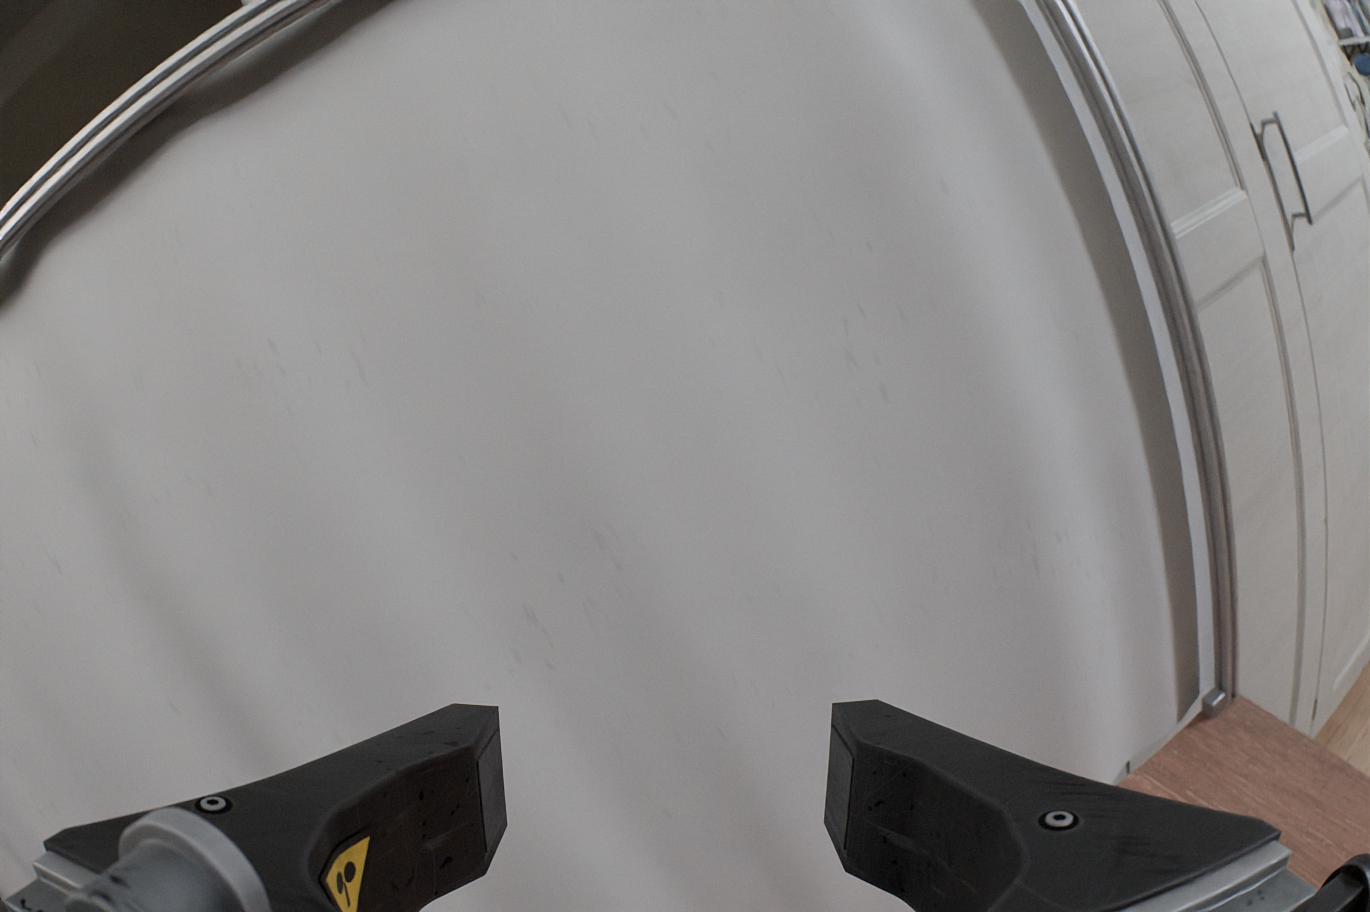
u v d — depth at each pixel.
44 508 0.352
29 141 0.872
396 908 0.090
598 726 0.422
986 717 0.455
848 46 0.358
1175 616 0.461
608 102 0.357
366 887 0.084
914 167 0.374
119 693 0.375
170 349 0.349
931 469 0.415
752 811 0.438
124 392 0.347
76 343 0.335
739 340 0.388
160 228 0.334
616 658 0.413
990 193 0.389
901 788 0.099
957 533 0.424
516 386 0.378
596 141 0.358
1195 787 0.414
